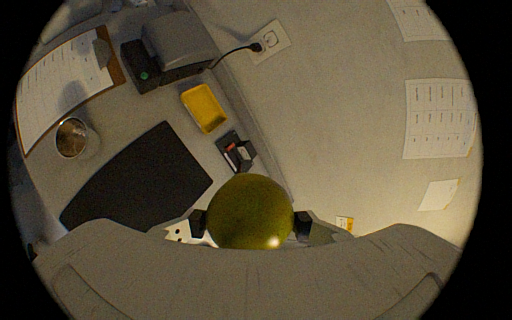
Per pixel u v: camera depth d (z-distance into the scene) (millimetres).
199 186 333
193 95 327
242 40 272
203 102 349
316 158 379
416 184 185
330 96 249
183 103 305
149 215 239
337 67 201
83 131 149
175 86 294
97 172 171
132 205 216
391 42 97
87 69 132
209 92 349
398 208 257
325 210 502
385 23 80
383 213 309
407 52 83
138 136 237
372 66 153
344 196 392
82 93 136
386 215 303
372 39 120
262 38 242
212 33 294
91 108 159
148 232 57
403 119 160
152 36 161
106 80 172
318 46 195
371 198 320
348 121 255
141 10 184
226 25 259
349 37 147
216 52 256
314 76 243
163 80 239
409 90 121
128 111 219
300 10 159
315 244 71
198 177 333
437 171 121
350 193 368
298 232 79
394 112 169
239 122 448
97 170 172
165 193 271
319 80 242
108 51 154
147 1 196
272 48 248
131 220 210
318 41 188
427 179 153
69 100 115
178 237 72
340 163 334
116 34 160
